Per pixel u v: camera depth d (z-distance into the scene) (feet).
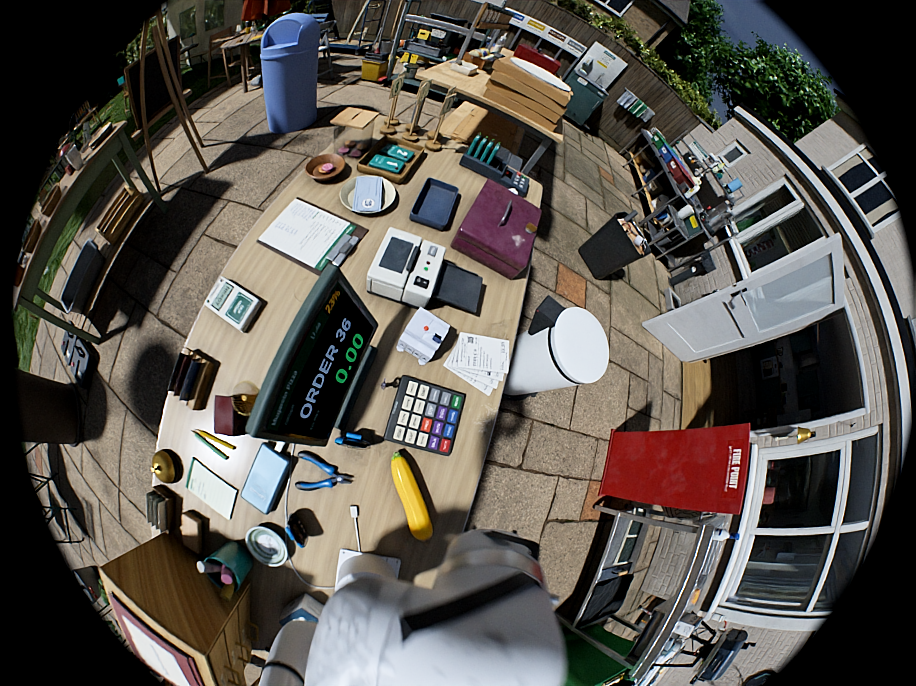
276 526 1.136
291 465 1.302
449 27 3.772
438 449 1.621
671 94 6.366
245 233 3.628
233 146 3.764
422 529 1.353
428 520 1.404
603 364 3.080
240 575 0.733
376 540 1.352
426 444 1.603
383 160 2.058
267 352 1.423
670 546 4.699
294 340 0.895
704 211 6.024
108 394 1.609
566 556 4.195
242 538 0.995
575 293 6.009
